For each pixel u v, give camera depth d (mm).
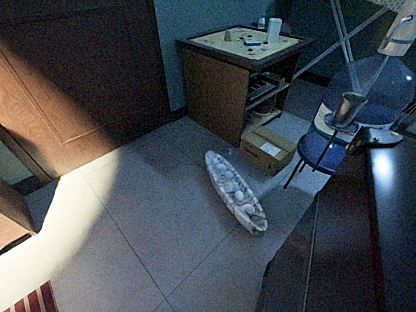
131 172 1278
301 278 363
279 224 1024
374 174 253
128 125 1397
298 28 2058
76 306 781
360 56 1811
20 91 906
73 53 969
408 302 158
